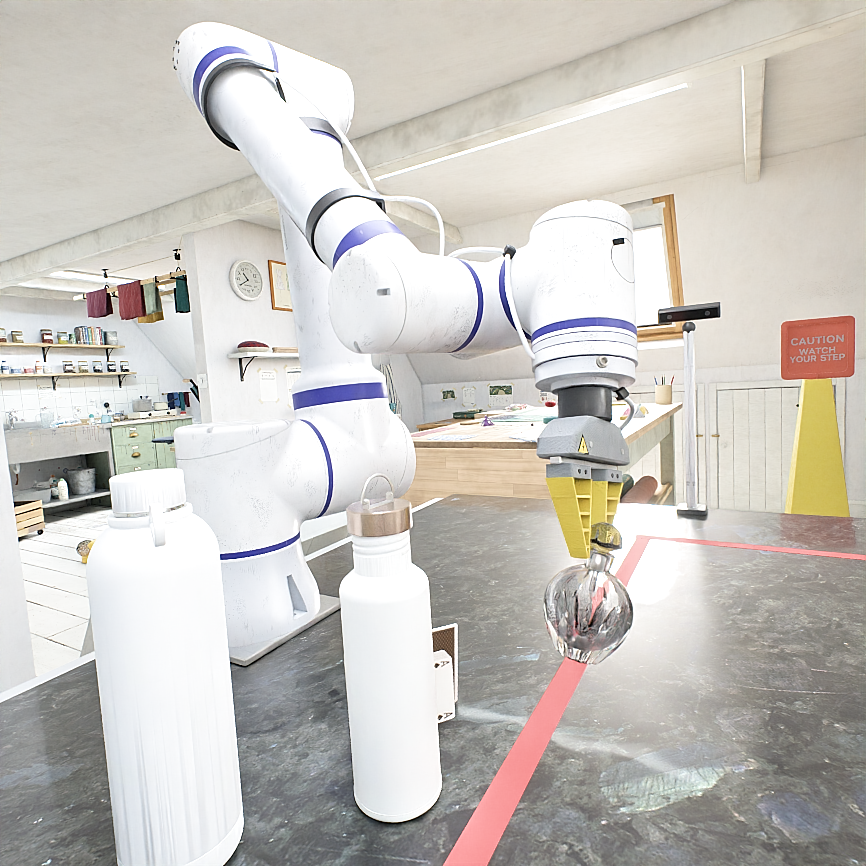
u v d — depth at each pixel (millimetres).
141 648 350
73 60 1797
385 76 1989
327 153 634
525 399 4922
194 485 712
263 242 3698
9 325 5390
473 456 1865
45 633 2730
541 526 1203
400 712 412
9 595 1278
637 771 459
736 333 3865
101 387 6127
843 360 2289
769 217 3251
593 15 1726
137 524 359
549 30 1785
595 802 429
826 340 2308
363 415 844
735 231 3373
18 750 540
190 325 6117
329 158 624
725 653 635
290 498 758
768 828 397
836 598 762
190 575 364
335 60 1875
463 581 906
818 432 2301
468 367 5051
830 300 3477
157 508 329
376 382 869
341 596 423
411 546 1116
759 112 2265
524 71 2014
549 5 1666
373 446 851
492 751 493
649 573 893
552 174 3070
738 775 448
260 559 727
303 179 601
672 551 991
